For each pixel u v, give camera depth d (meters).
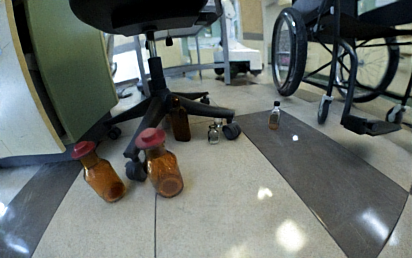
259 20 2.718
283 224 0.165
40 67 0.191
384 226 0.077
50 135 0.223
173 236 0.175
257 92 0.918
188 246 0.159
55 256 0.100
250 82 1.283
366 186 0.156
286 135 0.404
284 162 0.299
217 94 0.945
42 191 0.227
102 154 0.409
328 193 0.185
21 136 0.209
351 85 0.234
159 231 0.183
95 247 0.139
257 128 0.471
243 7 2.505
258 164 0.312
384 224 0.079
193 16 0.327
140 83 1.214
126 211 0.218
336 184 0.195
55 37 0.222
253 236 0.160
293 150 0.332
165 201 0.244
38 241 0.109
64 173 0.309
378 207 0.108
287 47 1.846
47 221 0.155
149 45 0.386
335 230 0.120
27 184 0.237
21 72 0.140
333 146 0.302
